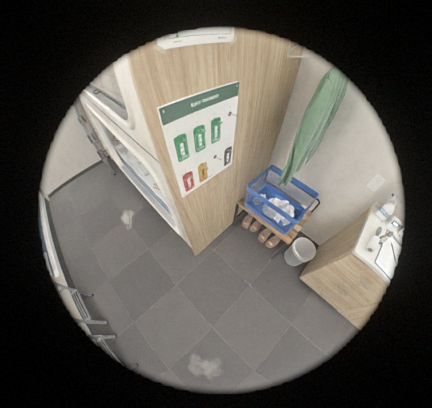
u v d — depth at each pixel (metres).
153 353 1.162
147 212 1.910
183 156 0.643
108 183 2.153
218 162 0.867
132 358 1.117
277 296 1.447
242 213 1.776
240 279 1.528
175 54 0.385
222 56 0.487
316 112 0.553
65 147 1.828
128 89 0.430
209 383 1.052
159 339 1.227
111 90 0.696
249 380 1.069
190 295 1.438
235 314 1.361
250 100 0.747
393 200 0.870
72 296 1.102
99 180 2.183
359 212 1.123
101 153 1.907
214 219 1.381
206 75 0.501
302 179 1.353
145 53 0.330
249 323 1.322
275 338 1.255
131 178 1.829
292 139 1.199
